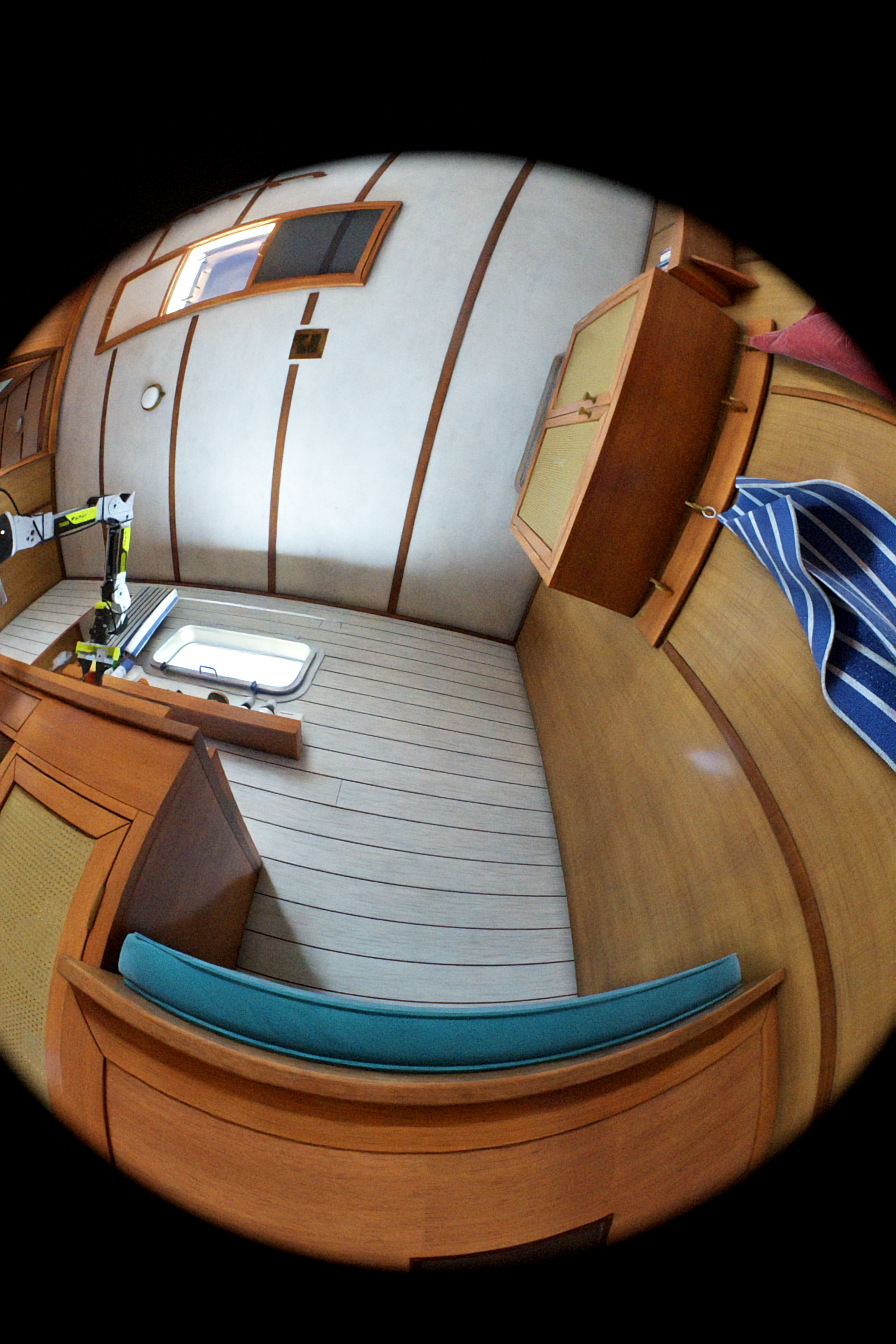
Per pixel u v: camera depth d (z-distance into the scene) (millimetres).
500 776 1035
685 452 459
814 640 252
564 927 716
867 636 168
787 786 293
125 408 716
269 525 1295
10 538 187
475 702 1267
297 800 813
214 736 853
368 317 689
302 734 969
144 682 844
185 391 777
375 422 1023
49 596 1106
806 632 271
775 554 277
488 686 1361
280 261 378
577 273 451
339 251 393
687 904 413
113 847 225
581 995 569
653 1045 150
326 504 1254
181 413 851
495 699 1310
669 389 370
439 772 993
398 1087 124
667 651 603
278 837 727
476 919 698
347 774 911
